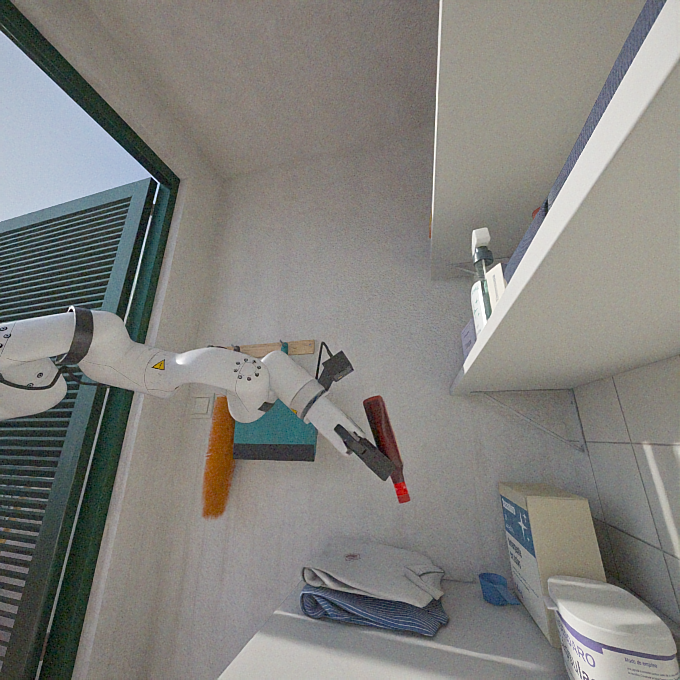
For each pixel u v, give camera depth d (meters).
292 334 0.981
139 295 0.947
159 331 0.926
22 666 0.643
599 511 0.590
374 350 0.888
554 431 0.707
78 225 1.128
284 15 0.807
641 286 0.207
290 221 1.135
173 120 1.056
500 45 0.358
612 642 0.324
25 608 0.683
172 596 0.830
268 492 0.845
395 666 0.417
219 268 1.161
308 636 0.478
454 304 0.865
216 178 1.273
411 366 0.844
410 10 0.796
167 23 0.824
